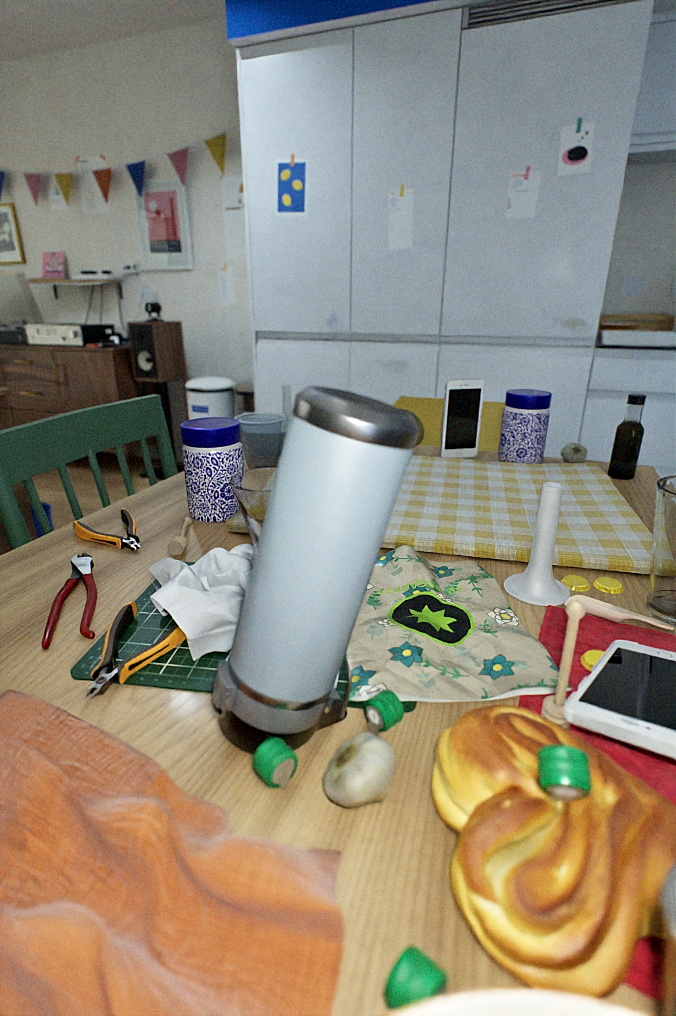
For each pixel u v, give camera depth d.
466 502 0.827
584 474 0.932
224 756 0.377
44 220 3.486
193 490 0.765
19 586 0.602
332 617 0.337
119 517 0.795
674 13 1.861
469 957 0.262
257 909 0.259
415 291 2.203
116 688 0.443
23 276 3.701
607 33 1.725
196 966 0.256
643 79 1.948
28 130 3.304
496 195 1.986
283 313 2.438
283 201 2.268
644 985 0.247
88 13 2.659
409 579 0.592
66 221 3.429
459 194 2.028
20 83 3.216
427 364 2.287
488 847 0.267
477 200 2.013
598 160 1.844
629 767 0.363
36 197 3.394
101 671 0.445
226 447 0.747
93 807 0.301
